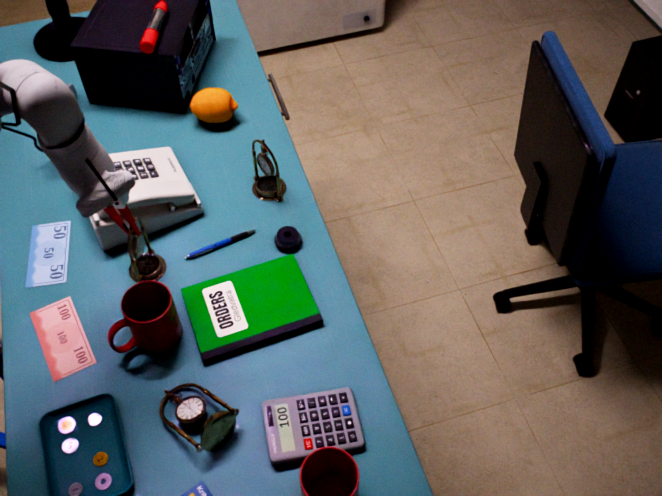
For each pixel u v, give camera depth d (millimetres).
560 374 2145
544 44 1714
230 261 1300
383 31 3192
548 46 1698
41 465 1072
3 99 913
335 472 1050
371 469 1061
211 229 1346
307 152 2735
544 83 1681
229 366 1169
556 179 1704
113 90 1526
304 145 2758
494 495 1928
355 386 1143
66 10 1634
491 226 2498
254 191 1399
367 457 1072
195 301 1231
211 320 1207
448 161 2694
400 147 2743
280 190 1367
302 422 1088
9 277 1285
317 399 1114
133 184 1037
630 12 3251
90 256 1312
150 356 1182
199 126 1520
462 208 2551
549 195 1774
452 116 2845
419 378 2144
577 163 1553
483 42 3133
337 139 2776
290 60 3077
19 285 1274
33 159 1467
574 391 2110
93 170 1008
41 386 1152
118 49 1441
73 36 1683
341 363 1169
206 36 1636
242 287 1247
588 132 1528
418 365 2171
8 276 1287
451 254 2426
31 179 1433
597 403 2086
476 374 2149
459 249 2439
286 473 1059
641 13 3245
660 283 2341
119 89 1521
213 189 1408
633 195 1967
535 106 1773
